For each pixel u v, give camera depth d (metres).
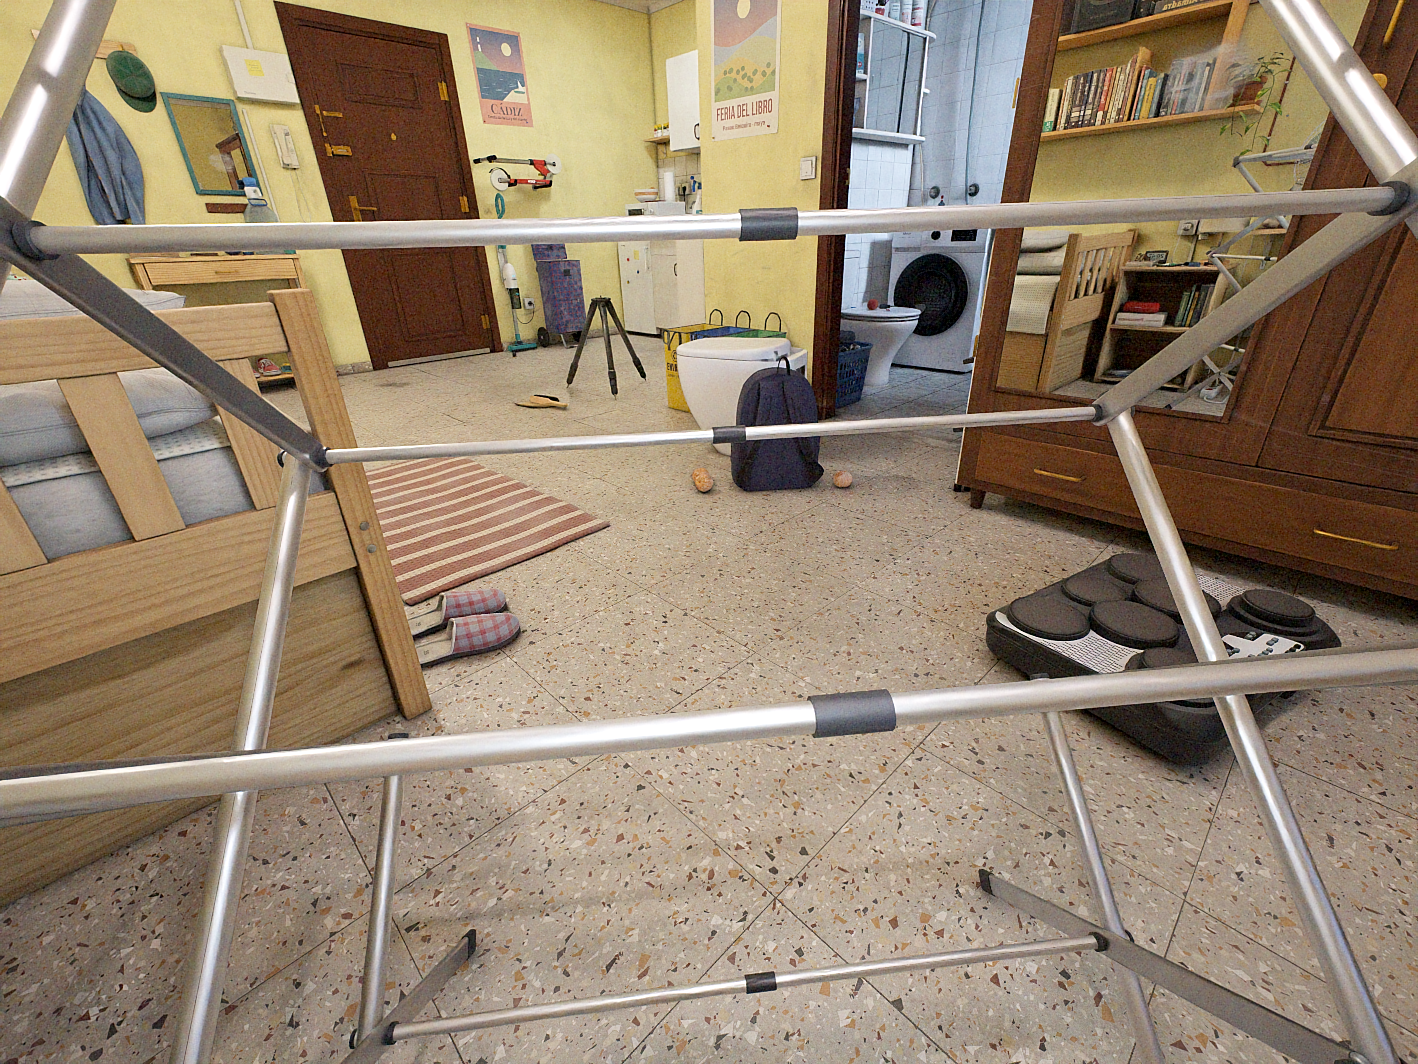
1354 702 1.207
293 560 0.500
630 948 0.827
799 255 2.874
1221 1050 0.715
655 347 5.210
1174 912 0.853
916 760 1.101
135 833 1.000
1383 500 1.342
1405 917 0.845
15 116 0.315
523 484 2.365
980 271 3.639
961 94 3.789
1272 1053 0.712
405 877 0.929
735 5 2.711
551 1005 0.601
